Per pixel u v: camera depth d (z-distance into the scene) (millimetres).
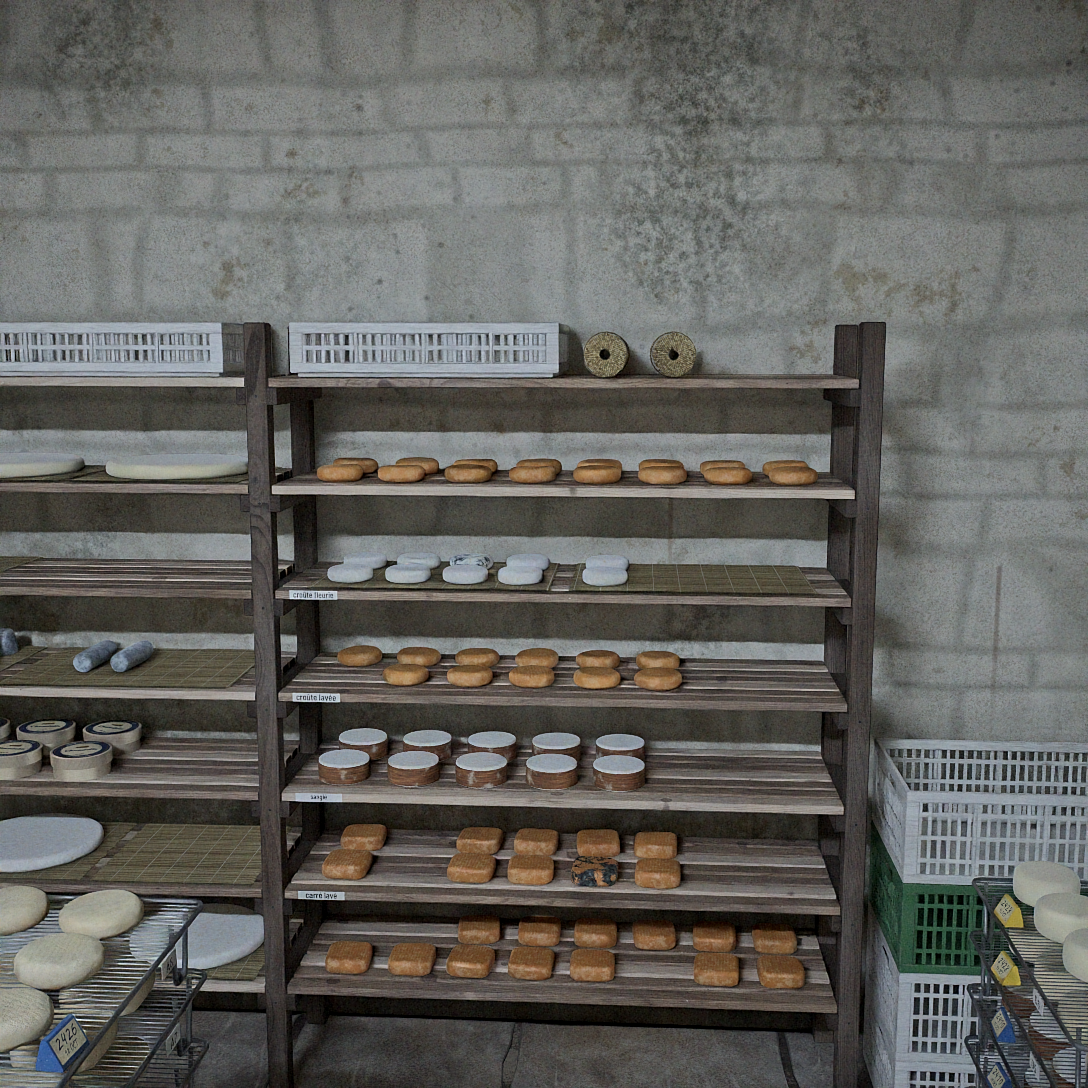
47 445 3445
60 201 3344
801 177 3209
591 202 3253
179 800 3568
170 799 3569
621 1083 3277
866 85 3170
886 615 3364
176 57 3268
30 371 2973
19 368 2971
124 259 3357
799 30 3164
